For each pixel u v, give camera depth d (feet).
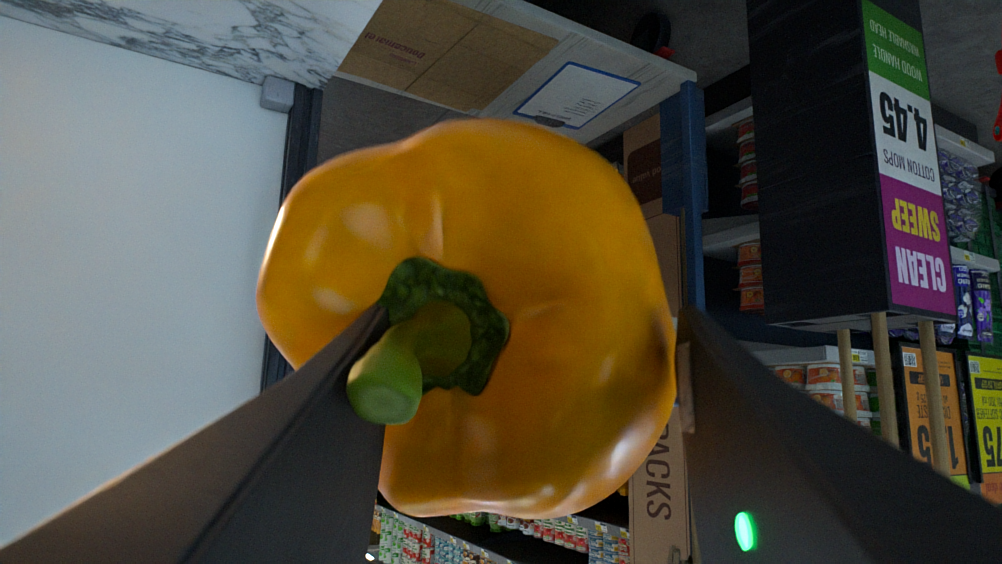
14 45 1.892
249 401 0.247
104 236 1.934
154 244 2.002
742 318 6.886
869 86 3.941
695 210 5.066
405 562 12.533
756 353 5.673
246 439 0.221
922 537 0.171
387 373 0.254
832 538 0.184
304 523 0.237
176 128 2.092
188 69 2.142
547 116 5.994
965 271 6.743
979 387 6.040
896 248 3.785
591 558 7.712
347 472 0.283
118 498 0.191
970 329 6.697
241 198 2.165
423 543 11.846
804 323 4.347
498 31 4.613
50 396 1.800
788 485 0.212
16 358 1.773
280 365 2.071
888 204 3.821
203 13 1.854
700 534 0.307
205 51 2.055
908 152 4.061
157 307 1.978
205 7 1.825
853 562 0.174
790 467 0.210
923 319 3.926
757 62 4.678
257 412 0.239
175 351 1.984
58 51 1.949
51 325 1.828
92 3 1.820
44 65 1.924
